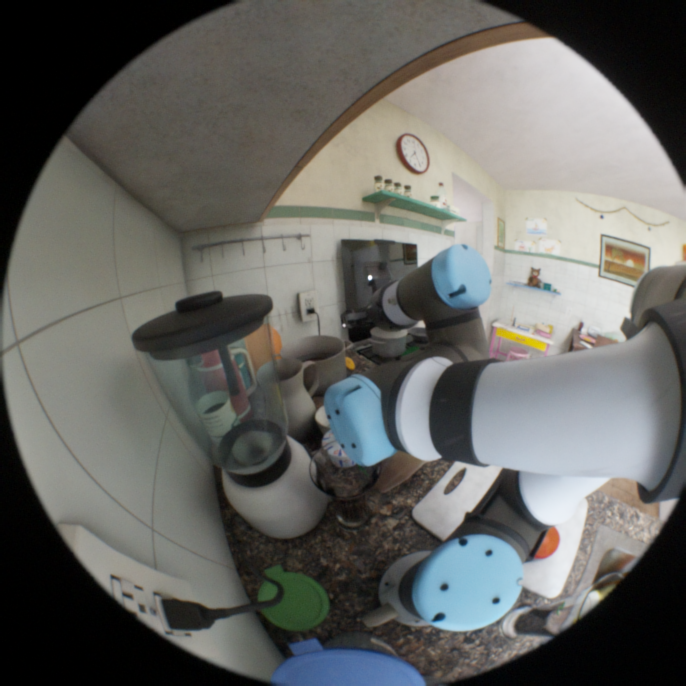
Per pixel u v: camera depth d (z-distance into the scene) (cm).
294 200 66.8
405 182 93.1
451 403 7.6
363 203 84.0
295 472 22.7
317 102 10.8
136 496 7.6
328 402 13.2
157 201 20.0
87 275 7.6
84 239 6.0
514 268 203.9
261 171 24.3
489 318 216.9
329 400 12.9
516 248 193.4
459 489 28.8
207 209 34.3
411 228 105.0
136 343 9.2
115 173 7.0
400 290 22.9
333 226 79.3
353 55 5.0
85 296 7.5
